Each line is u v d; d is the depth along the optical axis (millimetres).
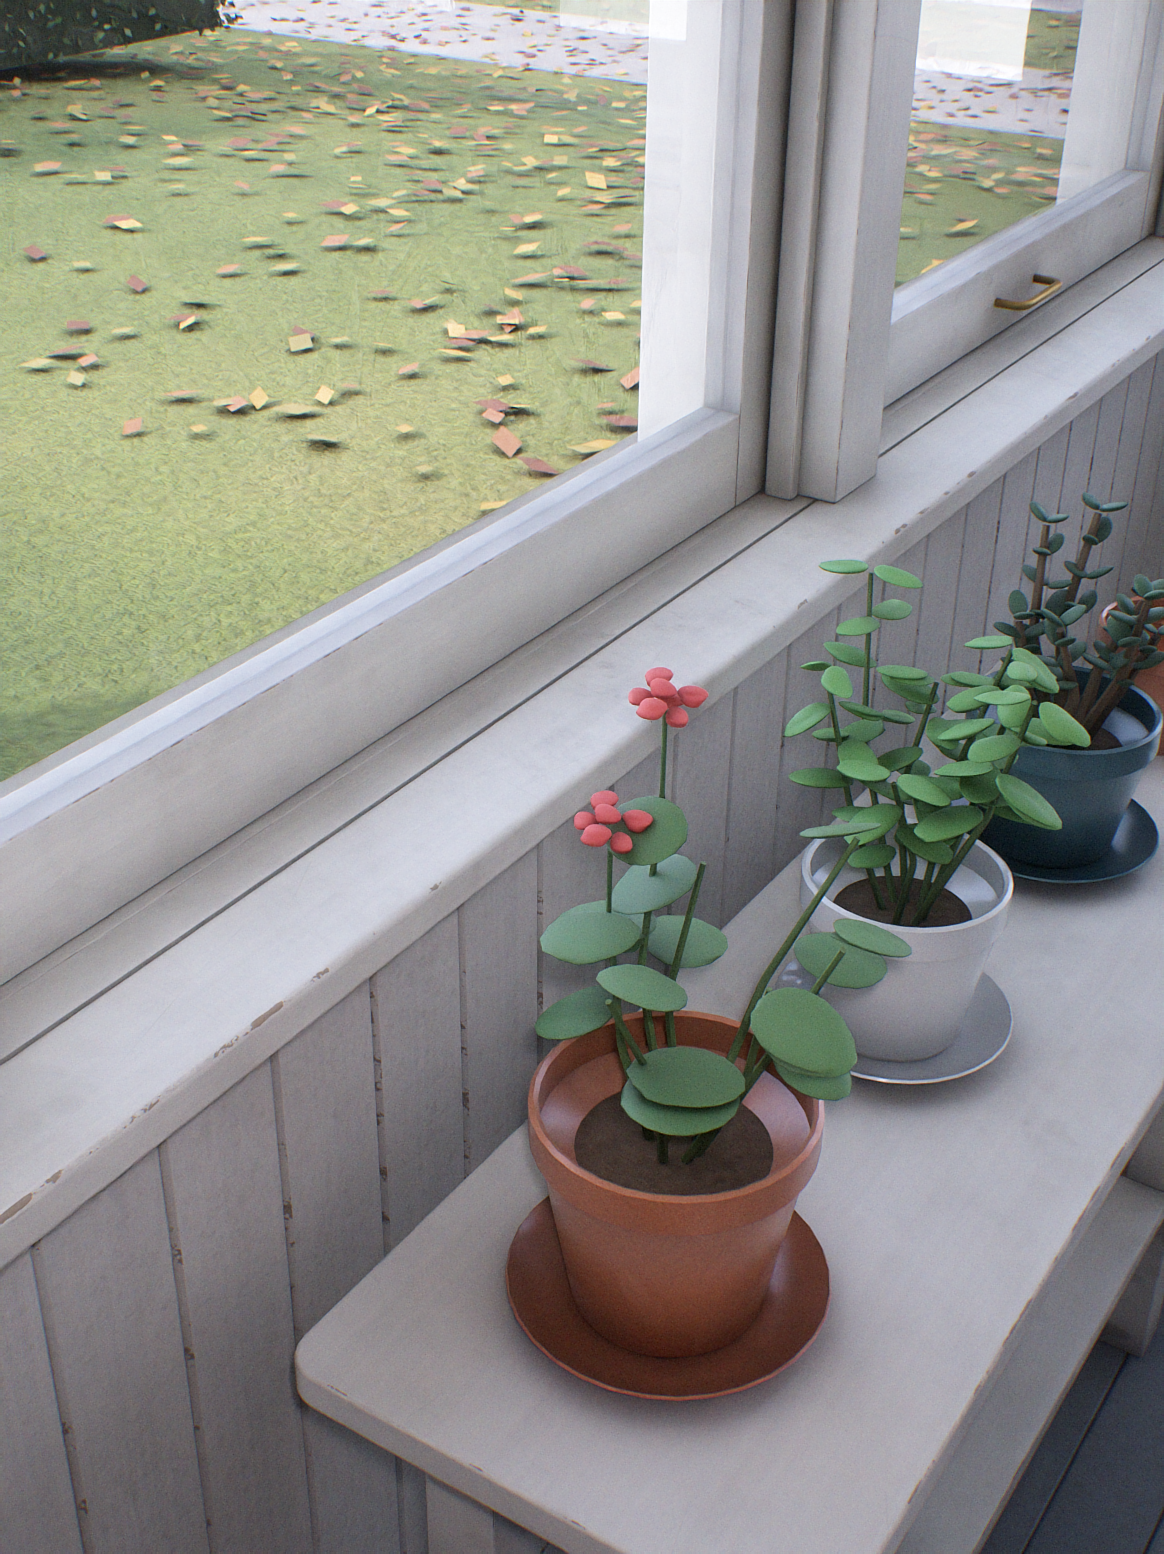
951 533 1652
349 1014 1056
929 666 1703
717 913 1455
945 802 1035
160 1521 1042
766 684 1410
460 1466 908
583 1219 908
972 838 1078
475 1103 1211
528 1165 1082
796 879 1337
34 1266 893
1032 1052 1174
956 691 1787
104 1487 988
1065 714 979
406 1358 960
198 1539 1080
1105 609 1495
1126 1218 1649
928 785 1047
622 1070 990
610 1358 954
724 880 1451
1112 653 1323
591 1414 930
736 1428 924
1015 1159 1090
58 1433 941
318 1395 952
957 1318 986
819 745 1534
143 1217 949
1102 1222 1645
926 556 1618
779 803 1498
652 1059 857
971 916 1149
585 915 888
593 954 863
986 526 1724
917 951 1089
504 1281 1005
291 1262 1082
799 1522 878
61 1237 899
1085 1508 1633
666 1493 891
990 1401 1476
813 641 1462
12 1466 918
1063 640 1242
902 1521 885
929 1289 1003
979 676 1123
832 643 1156
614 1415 930
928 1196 1064
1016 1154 1094
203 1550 1088
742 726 1395
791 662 1437
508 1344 968
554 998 1263
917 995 1116
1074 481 1910
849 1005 1139
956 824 1036
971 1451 1435
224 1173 998
